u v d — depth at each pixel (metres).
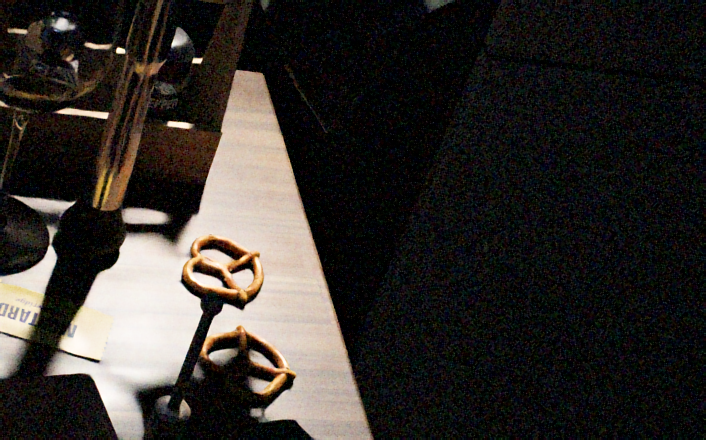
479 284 1.737
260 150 1.369
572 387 1.856
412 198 1.679
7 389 1.085
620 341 1.828
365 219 1.772
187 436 1.152
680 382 1.886
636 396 1.885
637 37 1.588
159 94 1.286
